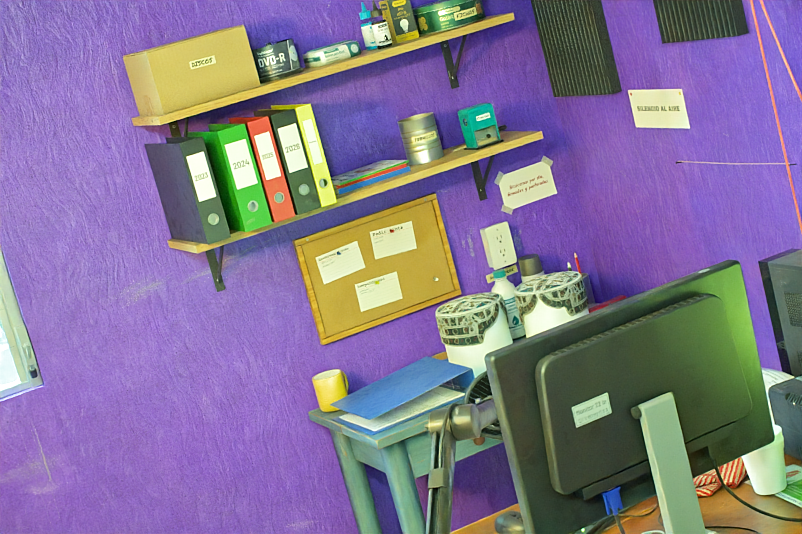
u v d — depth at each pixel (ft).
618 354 8.532
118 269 13.067
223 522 13.613
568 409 8.430
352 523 14.133
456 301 13.643
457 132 14.306
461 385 13.273
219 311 13.464
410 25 13.557
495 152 13.594
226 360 13.522
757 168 12.303
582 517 8.647
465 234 14.413
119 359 13.124
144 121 12.690
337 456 13.811
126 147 13.025
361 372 14.067
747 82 12.077
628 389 8.584
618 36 13.453
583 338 8.529
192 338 13.379
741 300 8.962
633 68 13.402
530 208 14.682
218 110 13.337
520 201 14.628
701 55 12.490
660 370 8.662
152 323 13.222
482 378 11.268
